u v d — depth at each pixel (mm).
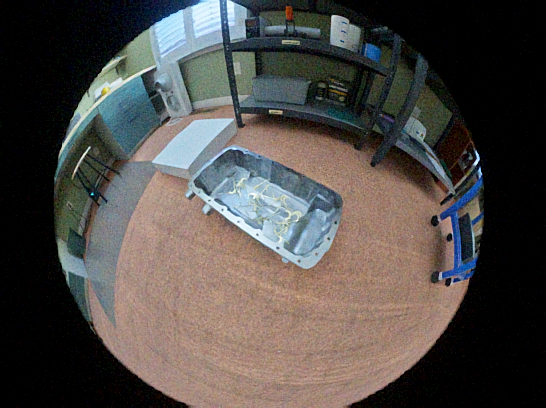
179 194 474
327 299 296
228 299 304
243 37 321
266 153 563
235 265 353
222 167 447
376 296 272
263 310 291
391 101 456
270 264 354
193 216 427
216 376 138
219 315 278
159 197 472
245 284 327
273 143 599
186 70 563
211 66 572
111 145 513
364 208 428
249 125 696
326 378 122
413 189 475
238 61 547
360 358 146
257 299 306
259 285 326
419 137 316
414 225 374
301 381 132
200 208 441
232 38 319
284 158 546
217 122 580
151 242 375
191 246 377
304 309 287
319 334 241
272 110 553
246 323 270
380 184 484
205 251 371
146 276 309
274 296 310
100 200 505
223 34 169
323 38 262
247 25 162
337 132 672
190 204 450
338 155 563
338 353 188
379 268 318
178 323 244
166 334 207
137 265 323
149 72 396
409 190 471
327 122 529
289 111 538
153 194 483
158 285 301
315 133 651
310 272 338
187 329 238
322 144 601
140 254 347
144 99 527
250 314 284
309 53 405
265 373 167
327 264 346
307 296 306
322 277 329
